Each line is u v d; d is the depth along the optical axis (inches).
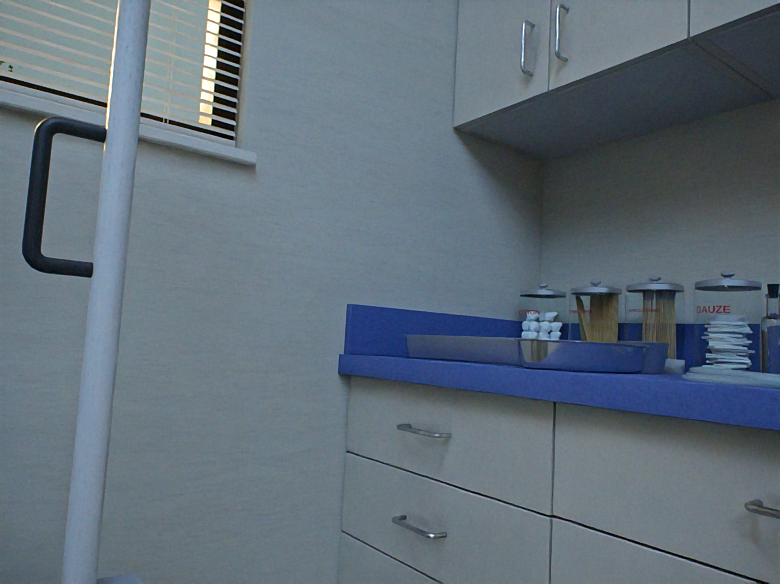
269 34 44.09
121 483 36.98
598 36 42.69
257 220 42.99
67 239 35.68
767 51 38.29
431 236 52.78
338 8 47.80
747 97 45.01
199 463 39.89
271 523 42.80
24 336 34.20
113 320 23.72
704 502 24.83
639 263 52.68
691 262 48.99
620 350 32.40
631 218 53.72
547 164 62.03
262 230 43.20
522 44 46.79
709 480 24.75
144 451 37.85
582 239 57.69
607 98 46.53
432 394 39.04
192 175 40.30
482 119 52.29
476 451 35.42
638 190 53.43
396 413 41.88
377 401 43.81
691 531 25.13
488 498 34.39
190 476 39.51
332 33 47.37
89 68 37.38
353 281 47.72
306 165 45.55
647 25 39.64
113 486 36.70
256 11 43.54
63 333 35.38
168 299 39.07
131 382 37.53
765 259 44.56
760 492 23.20
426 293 52.20
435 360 41.69
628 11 40.91
